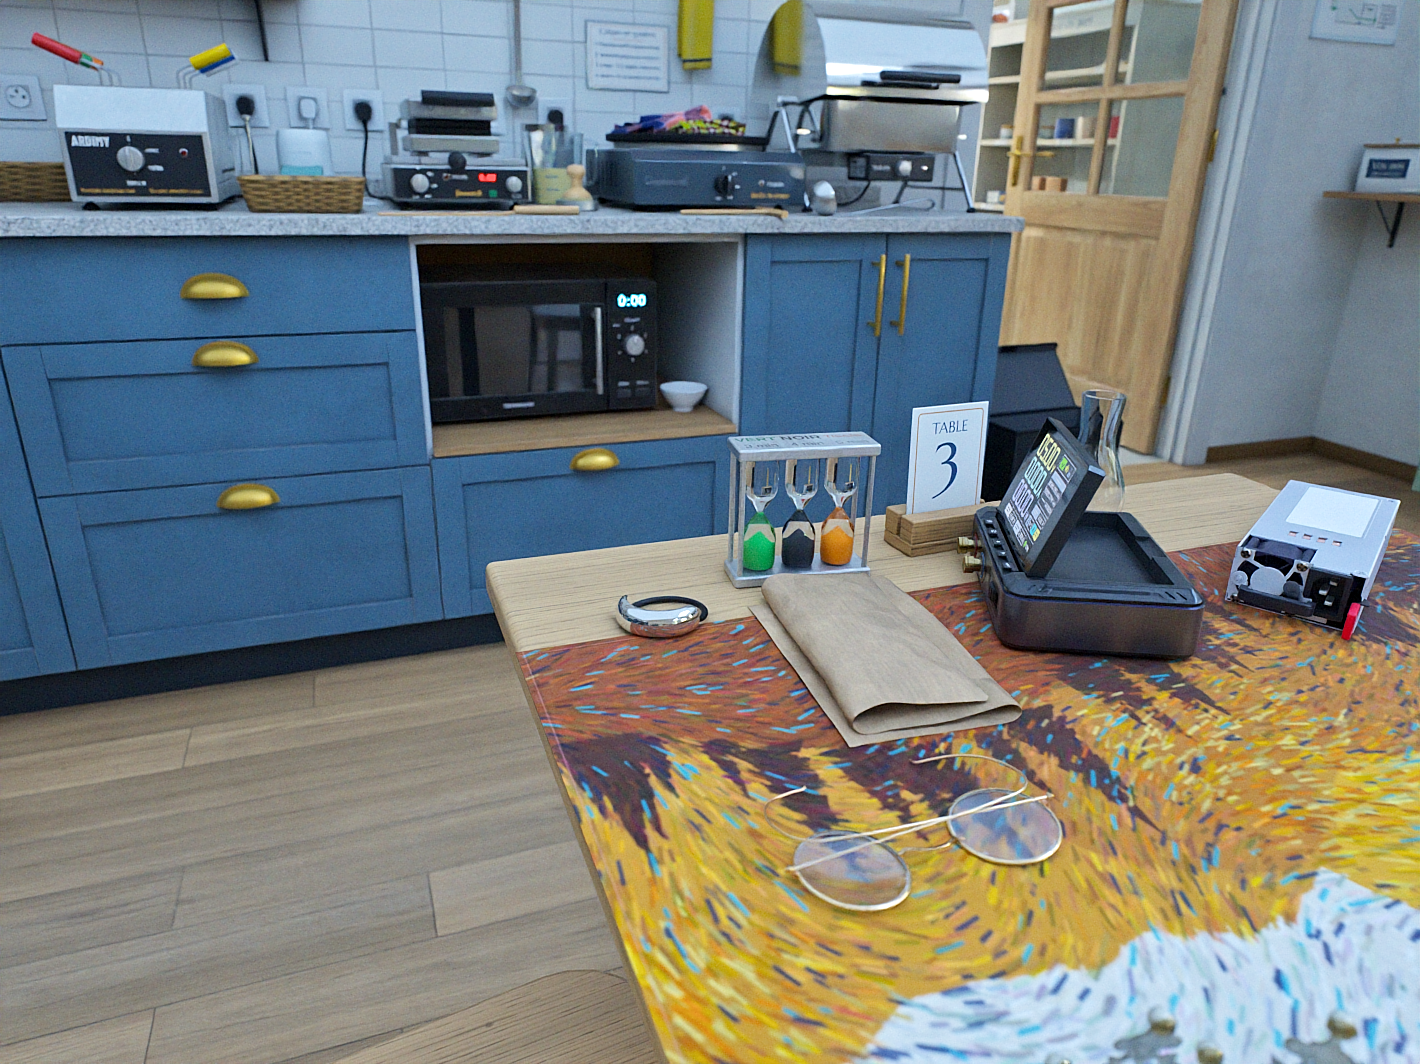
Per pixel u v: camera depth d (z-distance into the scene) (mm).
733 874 380
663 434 2005
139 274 1571
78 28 1924
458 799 1587
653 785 433
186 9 1977
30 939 1288
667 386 2192
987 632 582
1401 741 480
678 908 362
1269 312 3370
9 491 1610
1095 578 584
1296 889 380
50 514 1644
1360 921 364
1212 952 348
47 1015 1177
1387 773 454
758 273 1959
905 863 385
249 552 1792
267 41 2045
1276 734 484
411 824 1526
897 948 346
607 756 453
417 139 1836
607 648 552
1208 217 3247
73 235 1493
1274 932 358
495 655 2044
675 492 2070
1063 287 3877
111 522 1683
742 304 1987
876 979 333
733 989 328
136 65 1978
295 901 1364
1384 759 465
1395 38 3149
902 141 2133
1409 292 3280
